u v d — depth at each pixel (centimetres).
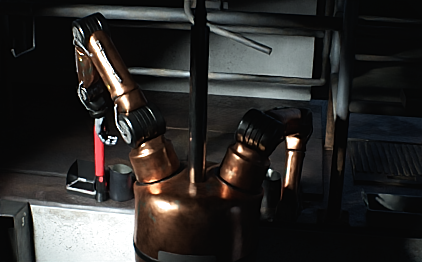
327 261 247.3
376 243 242.6
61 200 256.7
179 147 311.5
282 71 392.6
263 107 377.0
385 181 281.7
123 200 257.4
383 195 253.9
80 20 203.0
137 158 199.9
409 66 498.8
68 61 407.8
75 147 307.0
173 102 380.8
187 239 188.0
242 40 228.8
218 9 238.2
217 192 192.9
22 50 330.2
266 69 393.5
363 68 486.2
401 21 394.1
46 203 255.9
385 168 294.2
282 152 309.5
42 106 366.0
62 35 403.4
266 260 250.3
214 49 394.0
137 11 238.6
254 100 389.8
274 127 194.3
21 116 348.1
